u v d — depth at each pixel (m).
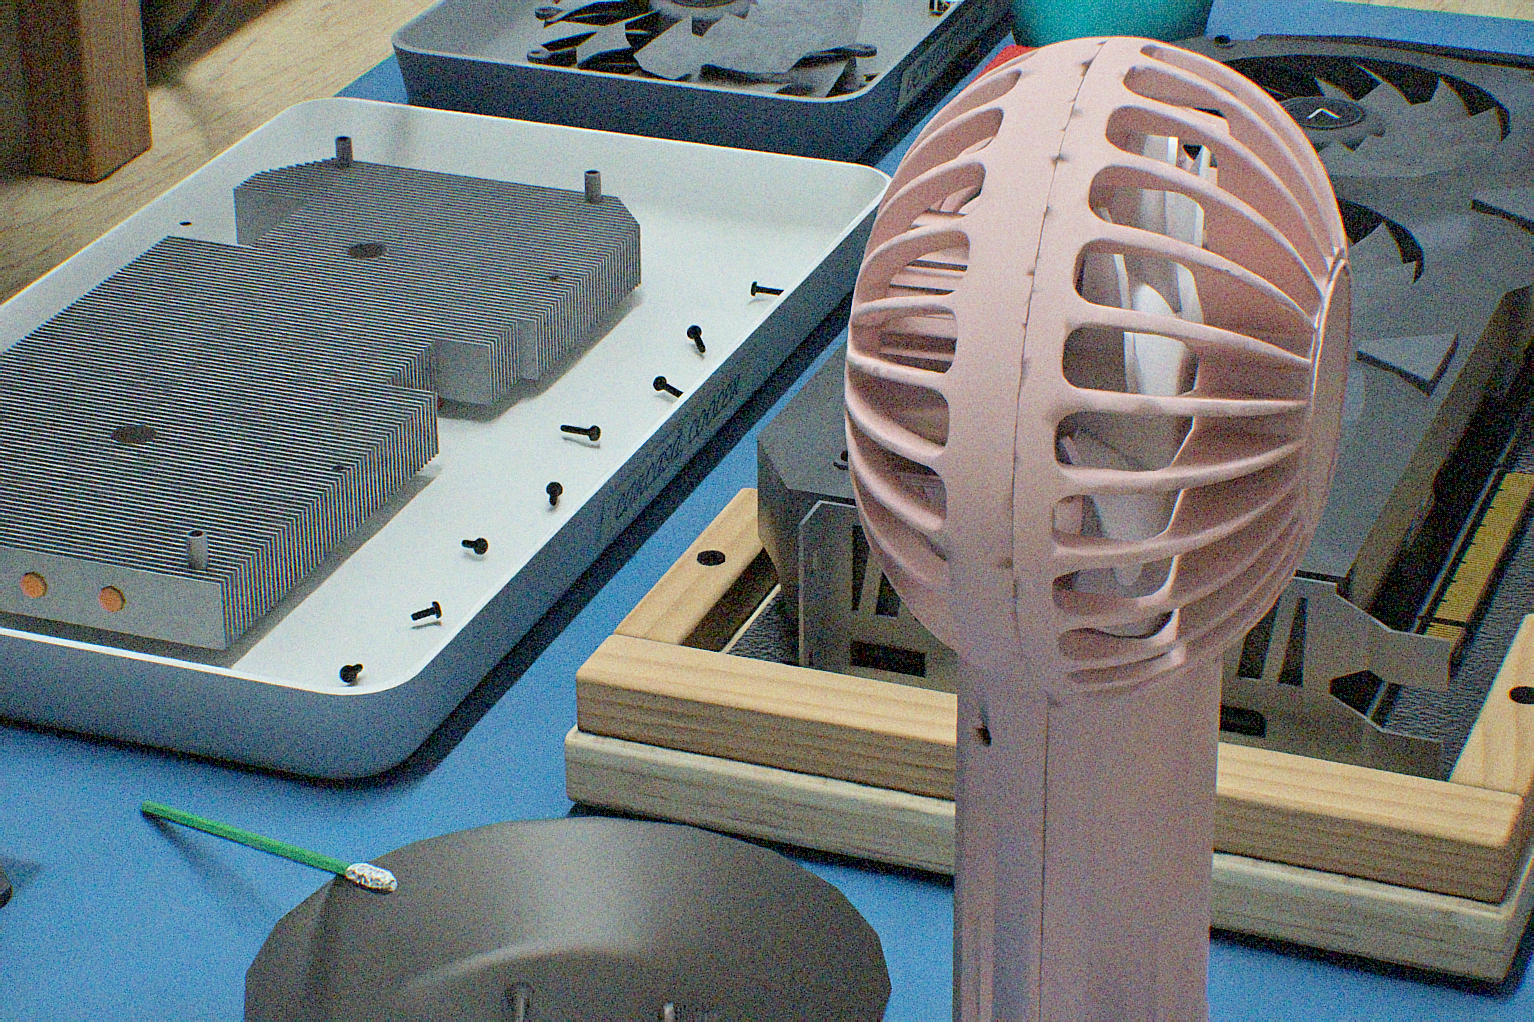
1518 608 0.778
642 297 0.970
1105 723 0.540
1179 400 0.495
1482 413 0.847
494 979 0.679
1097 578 0.532
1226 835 0.693
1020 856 0.553
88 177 1.056
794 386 0.926
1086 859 0.550
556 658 0.803
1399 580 0.775
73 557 0.797
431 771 0.761
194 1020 0.683
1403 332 0.793
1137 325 0.493
